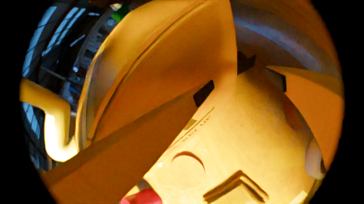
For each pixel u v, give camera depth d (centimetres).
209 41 5.1
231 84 12.5
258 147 14.1
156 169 22.7
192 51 5.0
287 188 6.2
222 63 7.6
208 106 12.5
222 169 16.1
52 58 271.4
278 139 12.3
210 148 18.7
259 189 9.8
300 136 9.3
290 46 13.1
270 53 17.0
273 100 15.0
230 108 19.3
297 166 7.2
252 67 18.9
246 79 19.1
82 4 183.3
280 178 8.7
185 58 5.1
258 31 20.5
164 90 5.9
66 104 12.6
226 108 19.7
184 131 13.8
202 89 5.2
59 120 9.8
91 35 548.5
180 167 18.9
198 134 20.9
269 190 8.9
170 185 19.5
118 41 6.4
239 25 23.4
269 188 9.1
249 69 19.2
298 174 6.0
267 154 12.6
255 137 15.1
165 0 5.1
